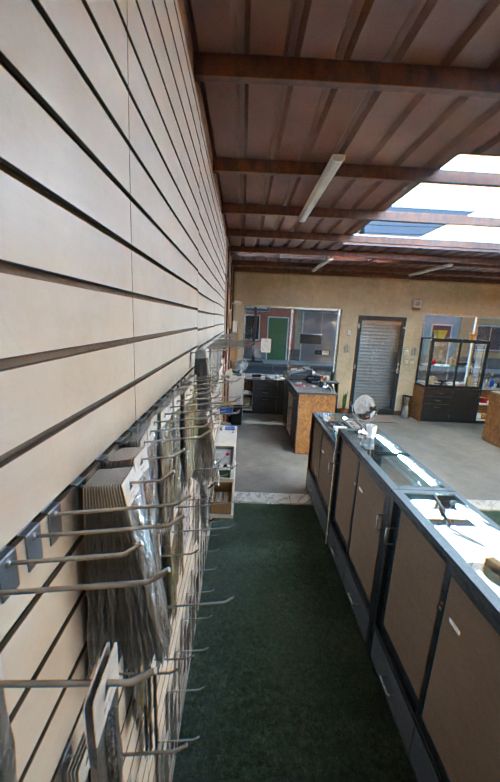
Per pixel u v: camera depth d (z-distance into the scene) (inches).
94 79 15.62
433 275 255.70
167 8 27.88
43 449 12.89
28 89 11.68
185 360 45.07
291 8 42.50
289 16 43.48
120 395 21.05
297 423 189.98
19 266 11.73
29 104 11.11
